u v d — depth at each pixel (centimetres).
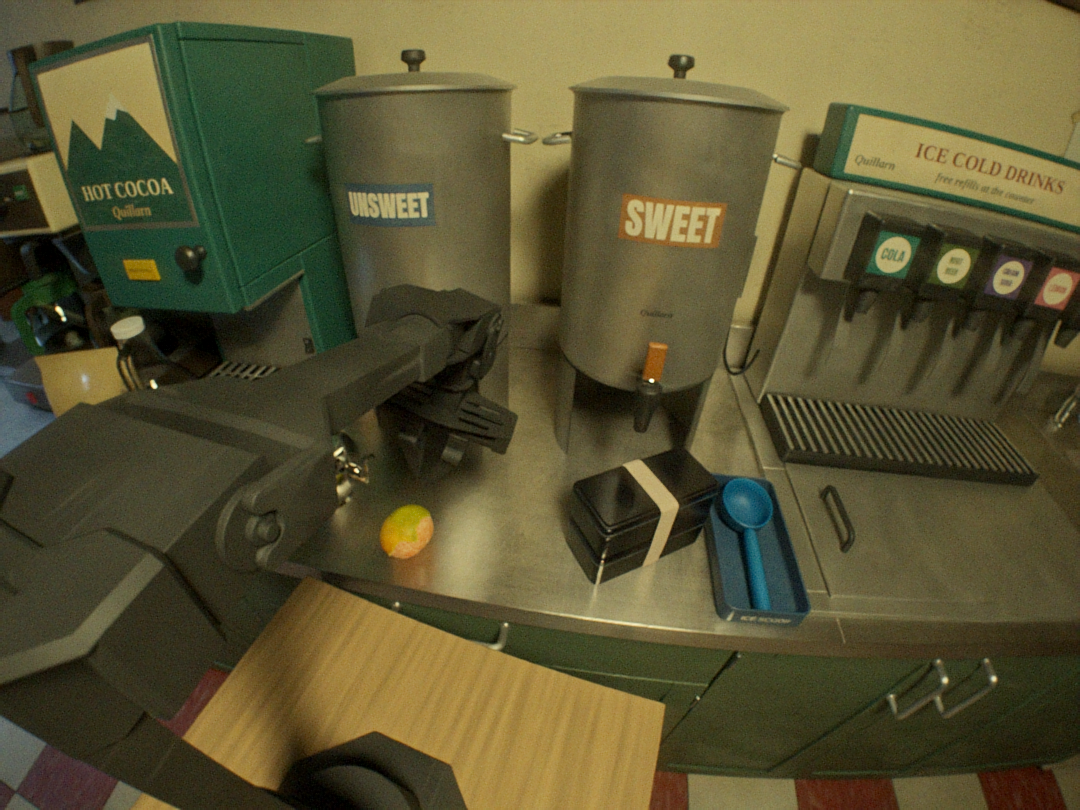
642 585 56.2
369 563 57.9
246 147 52.9
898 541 58.2
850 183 59.6
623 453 76.3
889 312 70.7
